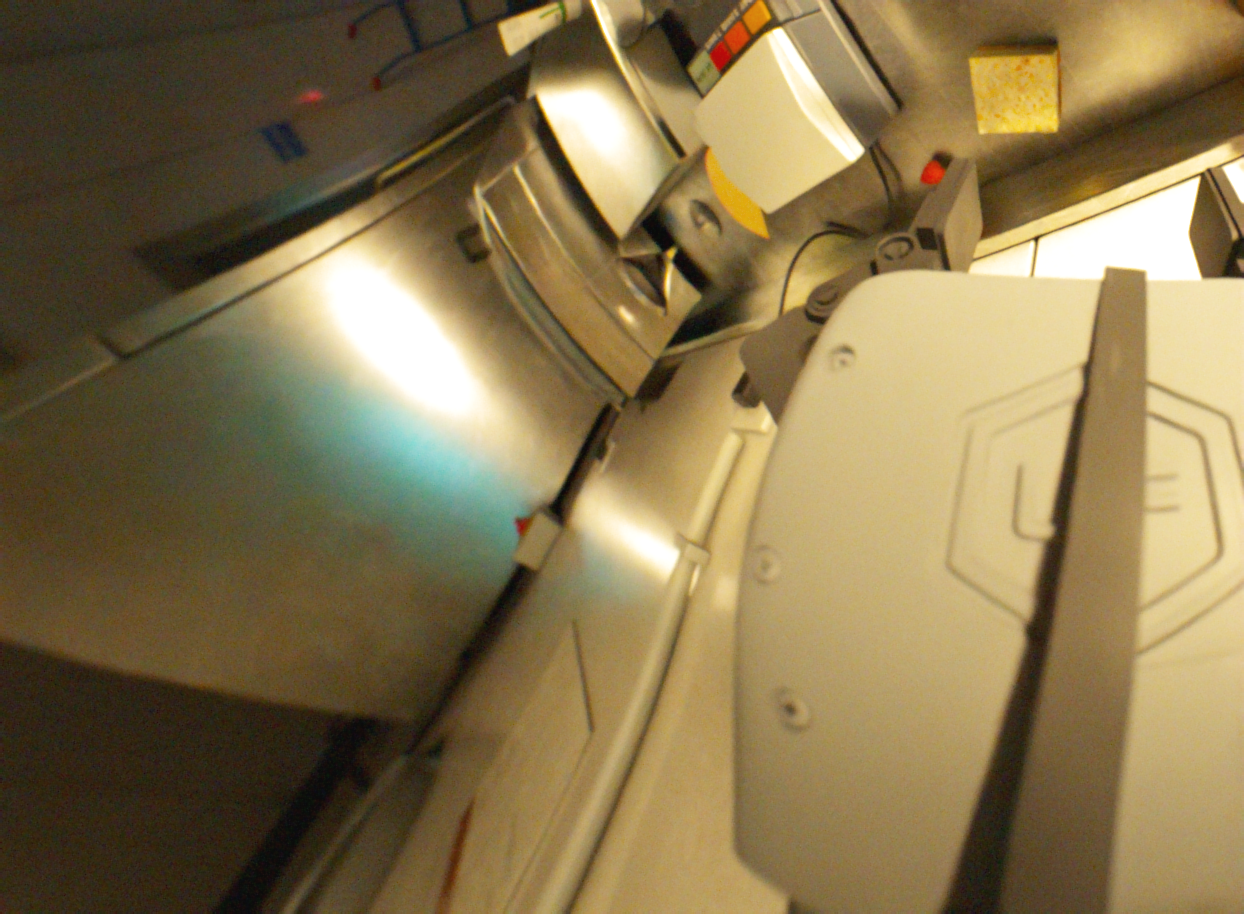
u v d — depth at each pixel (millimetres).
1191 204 287
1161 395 53
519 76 849
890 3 334
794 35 266
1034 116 351
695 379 403
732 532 160
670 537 147
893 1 333
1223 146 294
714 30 279
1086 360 57
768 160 280
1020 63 327
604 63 240
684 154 310
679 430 302
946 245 105
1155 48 358
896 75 368
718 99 261
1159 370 55
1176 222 279
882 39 350
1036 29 349
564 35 214
